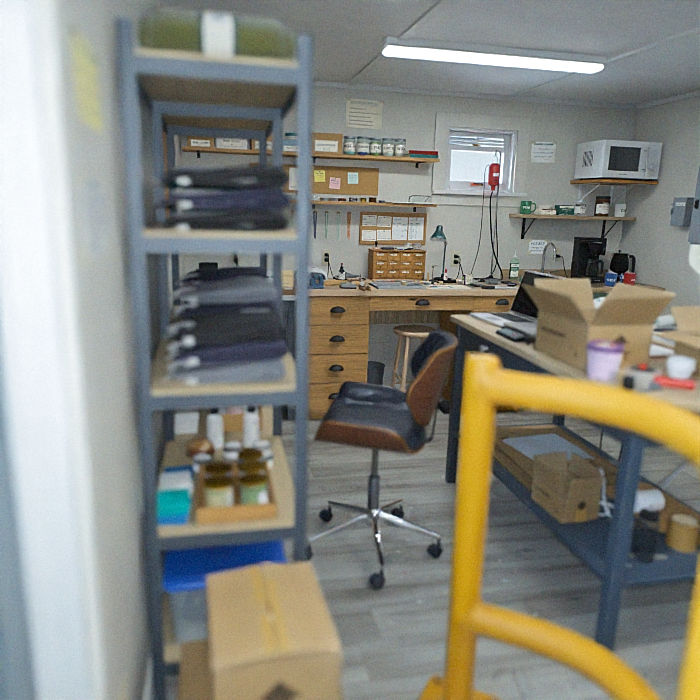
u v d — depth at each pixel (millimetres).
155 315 2197
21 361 859
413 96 4325
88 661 999
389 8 2588
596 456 2864
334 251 4465
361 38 3064
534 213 4659
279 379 1670
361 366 4078
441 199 4524
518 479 2593
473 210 4615
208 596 1467
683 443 1148
